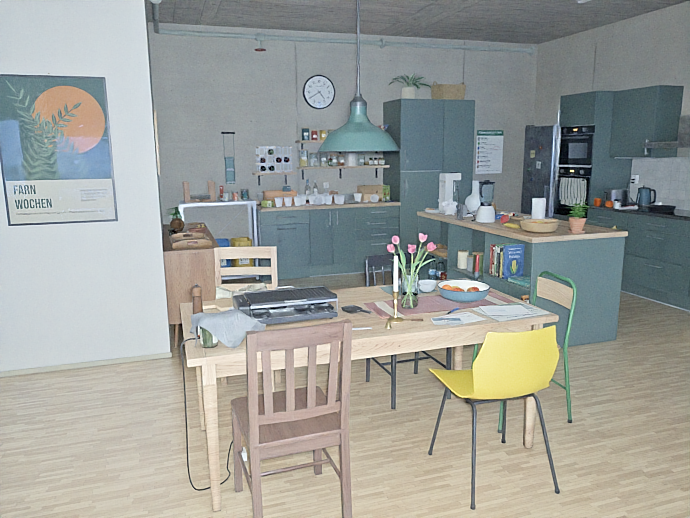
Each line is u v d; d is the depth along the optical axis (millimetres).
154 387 3753
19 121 3703
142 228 4077
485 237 4783
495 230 4596
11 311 3906
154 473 2744
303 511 2442
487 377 2389
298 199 6751
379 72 7344
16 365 3979
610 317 4517
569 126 6701
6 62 3631
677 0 5700
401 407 3421
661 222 5511
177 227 5433
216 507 2442
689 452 2881
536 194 7240
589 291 4401
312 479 2679
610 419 3241
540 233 4343
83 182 3889
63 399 3584
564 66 7515
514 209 8374
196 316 2471
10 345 3943
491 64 7826
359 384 3765
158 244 4132
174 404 3495
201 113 6748
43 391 3708
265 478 2692
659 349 4359
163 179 6749
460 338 2687
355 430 3145
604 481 2638
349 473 2275
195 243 4667
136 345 4215
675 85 5930
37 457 2900
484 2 5699
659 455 2856
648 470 2724
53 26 3676
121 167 3959
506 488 2592
